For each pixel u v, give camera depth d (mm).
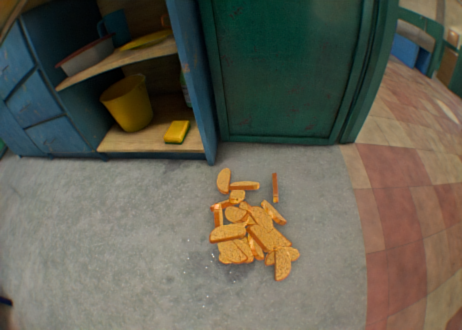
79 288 408
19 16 156
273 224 523
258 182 627
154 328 344
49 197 697
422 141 610
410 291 239
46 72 382
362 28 291
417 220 387
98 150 721
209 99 595
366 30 290
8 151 1359
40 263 450
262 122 658
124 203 634
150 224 570
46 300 338
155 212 598
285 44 413
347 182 567
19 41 226
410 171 525
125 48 418
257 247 457
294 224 512
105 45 443
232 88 561
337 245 439
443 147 540
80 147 692
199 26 427
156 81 887
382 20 253
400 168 548
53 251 498
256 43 427
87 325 316
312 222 504
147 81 889
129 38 579
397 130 692
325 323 297
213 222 554
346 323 275
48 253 488
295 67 463
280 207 555
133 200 639
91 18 502
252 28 393
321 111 568
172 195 635
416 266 284
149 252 506
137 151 685
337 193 549
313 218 512
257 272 438
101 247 520
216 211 495
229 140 742
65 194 698
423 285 220
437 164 492
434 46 861
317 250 445
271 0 318
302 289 382
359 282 345
